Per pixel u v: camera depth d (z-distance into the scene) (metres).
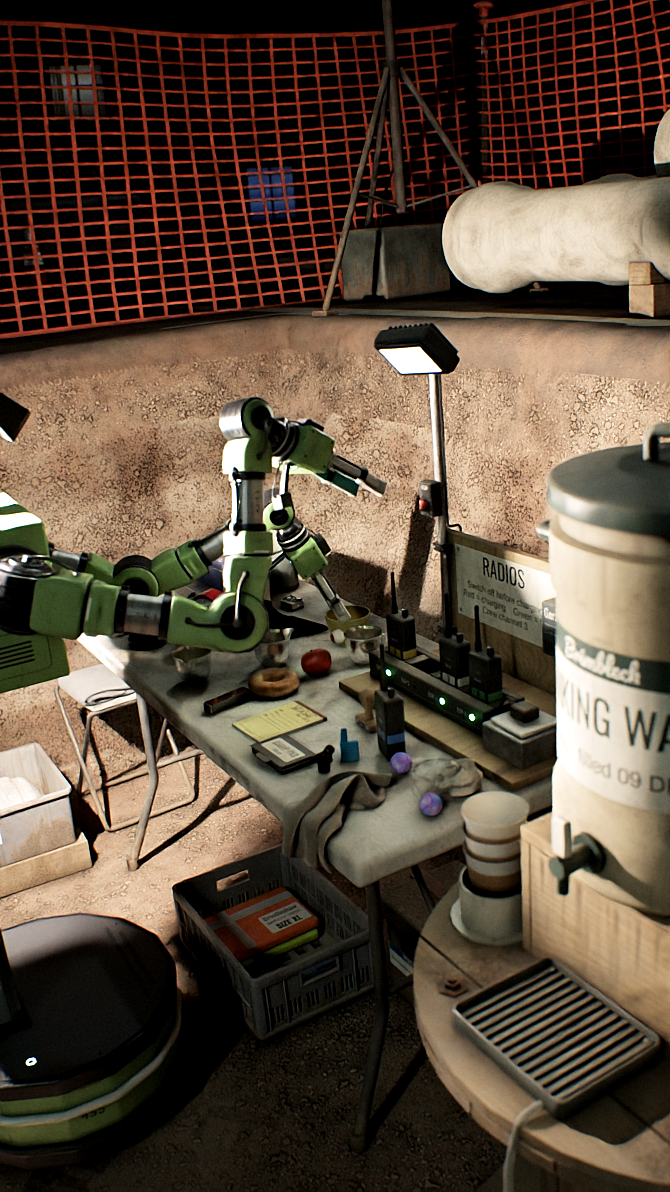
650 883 1.102
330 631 2.346
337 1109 2.012
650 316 2.786
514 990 1.267
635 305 2.822
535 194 3.122
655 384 2.413
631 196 2.757
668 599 0.996
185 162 4.302
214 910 2.580
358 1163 1.879
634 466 1.102
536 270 3.156
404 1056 2.136
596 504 1.018
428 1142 1.913
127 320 4.352
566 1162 1.052
